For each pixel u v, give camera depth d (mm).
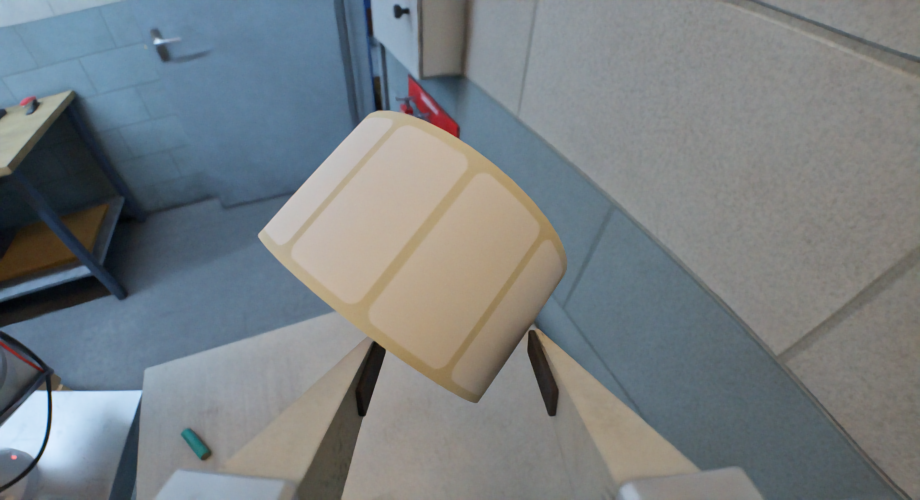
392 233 88
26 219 1715
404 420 463
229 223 2032
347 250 87
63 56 1345
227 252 1870
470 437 450
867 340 172
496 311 97
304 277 86
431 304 88
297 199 104
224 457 414
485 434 453
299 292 1707
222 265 1805
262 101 1783
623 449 62
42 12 1200
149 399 456
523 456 435
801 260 204
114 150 1736
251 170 2026
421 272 87
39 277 1414
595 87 335
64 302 1574
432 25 514
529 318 112
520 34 417
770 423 245
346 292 84
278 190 2190
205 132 1770
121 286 1604
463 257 91
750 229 233
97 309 1564
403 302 86
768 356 239
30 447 433
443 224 90
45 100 1371
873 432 174
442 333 89
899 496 164
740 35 201
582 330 471
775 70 189
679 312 313
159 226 1995
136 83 1581
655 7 250
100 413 487
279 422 71
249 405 464
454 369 93
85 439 456
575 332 489
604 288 407
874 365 170
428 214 90
